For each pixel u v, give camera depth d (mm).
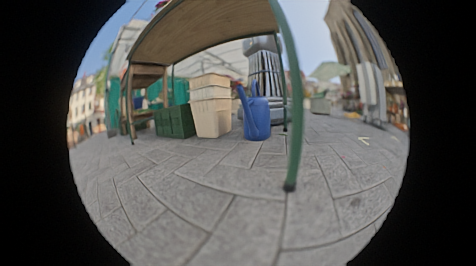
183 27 382
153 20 197
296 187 206
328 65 3574
